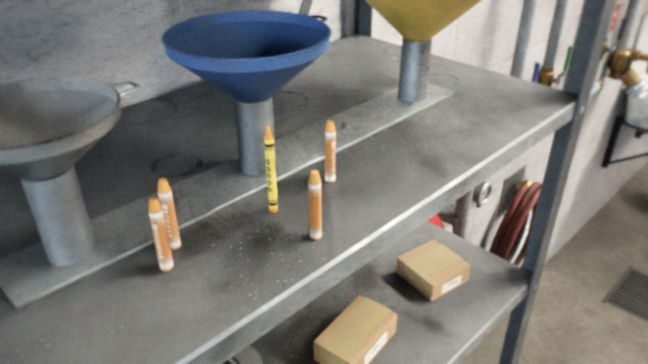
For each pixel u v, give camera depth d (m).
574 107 0.770
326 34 0.550
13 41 0.645
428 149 0.649
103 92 0.459
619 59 2.163
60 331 0.407
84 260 0.470
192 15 0.800
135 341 0.399
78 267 0.463
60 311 0.425
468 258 1.002
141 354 0.389
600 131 2.532
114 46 0.734
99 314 0.422
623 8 2.126
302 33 0.580
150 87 0.795
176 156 0.636
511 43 1.559
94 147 0.656
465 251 1.019
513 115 0.729
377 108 0.740
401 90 0.760
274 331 0.853
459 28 1.333
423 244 1.038
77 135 0.378
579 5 1.807
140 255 0.483
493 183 1.850
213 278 0.457
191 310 0.425
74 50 0.698
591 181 2.750
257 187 0.571
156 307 0.428
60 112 0.463
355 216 0.532
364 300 0.854
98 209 0.544
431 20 0.659
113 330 0.408
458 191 0.600
